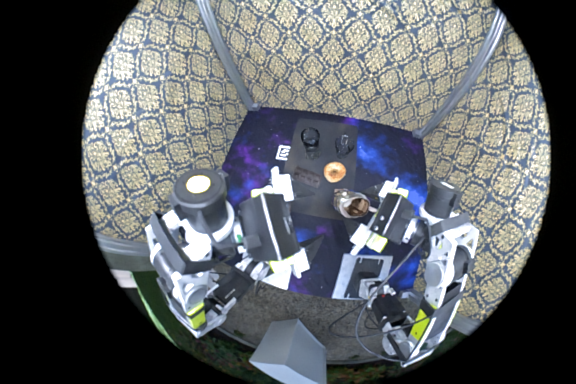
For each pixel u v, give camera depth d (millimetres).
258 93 708
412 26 233
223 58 448
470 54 178
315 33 364
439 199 149
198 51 308
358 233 242
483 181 220
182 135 373
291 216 557
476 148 272
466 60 211
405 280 387
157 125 245
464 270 62
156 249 57
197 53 308
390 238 155
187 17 157
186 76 309
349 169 630
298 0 245
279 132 731
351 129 719
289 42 410
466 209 275
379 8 223
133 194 147
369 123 739
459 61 237
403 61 371
